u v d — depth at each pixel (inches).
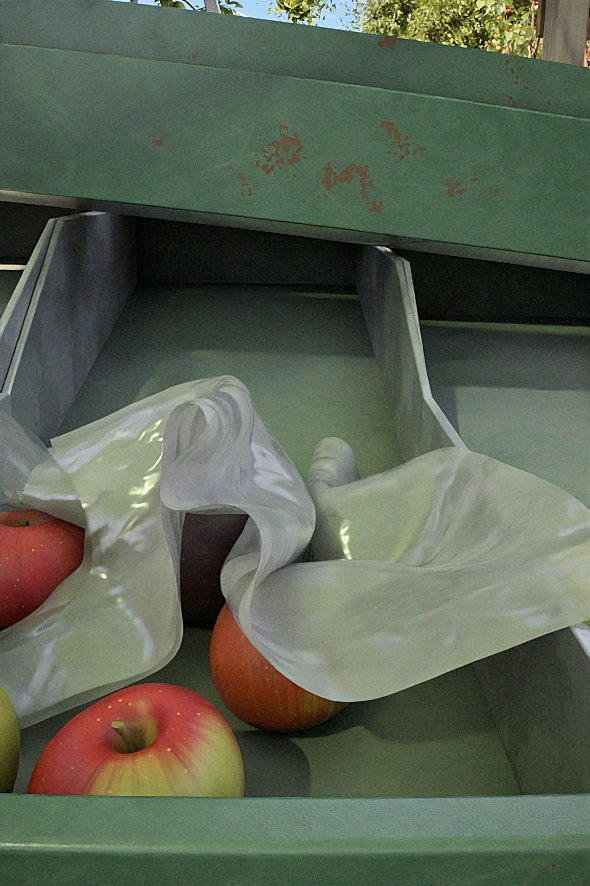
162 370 26.35
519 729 10.85
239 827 6.13
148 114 21.32
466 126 21.57
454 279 35.25
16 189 21.89
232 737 8.95
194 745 8.33
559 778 9.26
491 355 31.49
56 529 13.77
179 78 21.04
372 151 21.75
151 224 34.23
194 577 13.38
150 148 21.61
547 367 30.53
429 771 11.02
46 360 21.23
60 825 6.10
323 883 6.06
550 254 22.75
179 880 6.02
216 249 34.64
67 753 8.34
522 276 35.26
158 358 27.26
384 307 25.43
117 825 6.12
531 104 21.84
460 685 12.95
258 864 5.98
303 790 10.64
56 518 14.13
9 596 13.08
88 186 21.91
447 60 21.43
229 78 21.06
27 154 21.59
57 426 22.40
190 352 27.79
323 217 22.31
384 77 21.55
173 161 21.74
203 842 5.99
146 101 21.21
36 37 21.04
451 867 6.03
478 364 30.64
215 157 21.72
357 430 22.81
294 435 22.46
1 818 6.14
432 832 6.11
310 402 24.40
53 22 20.92
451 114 21.46
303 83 21.14
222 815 6.25
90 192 21.96
